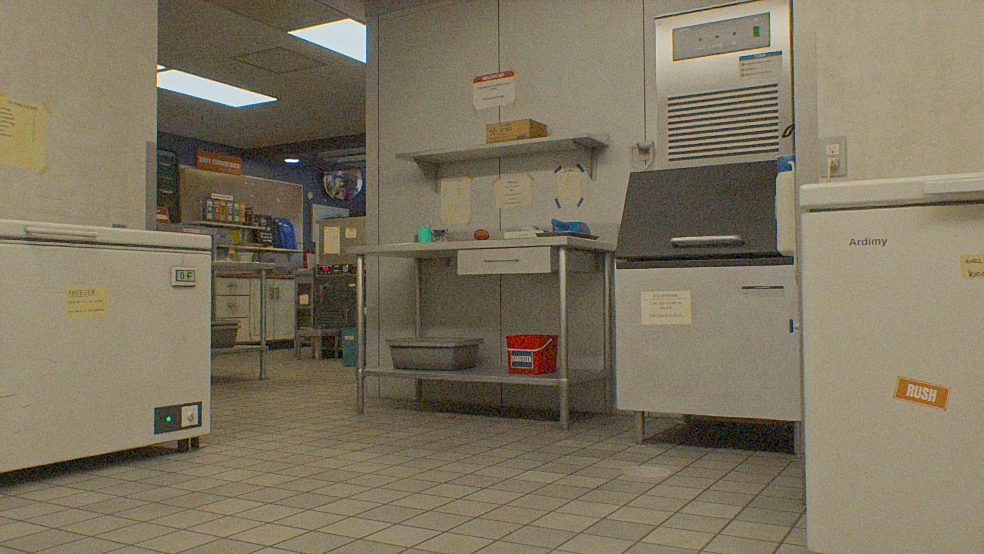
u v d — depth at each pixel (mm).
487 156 4569
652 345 3232
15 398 2618
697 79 3410
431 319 4791
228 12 5278
